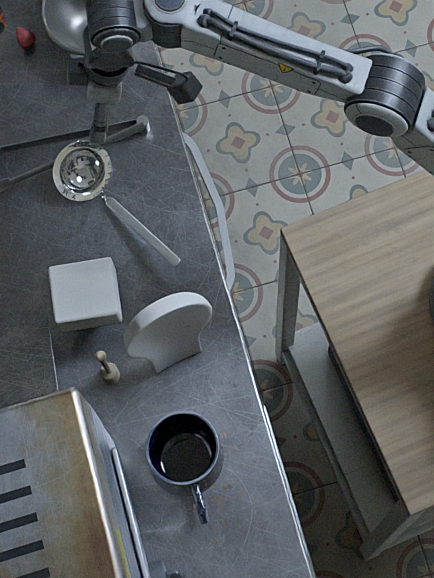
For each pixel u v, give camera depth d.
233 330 1.522
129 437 1.482
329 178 2.546
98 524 1.122
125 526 1.277
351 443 2.229
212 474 1.400
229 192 2.537
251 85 2.610
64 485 1.133
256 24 1.196
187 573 1.434
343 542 2.324
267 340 2.441
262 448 1.478
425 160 1.275
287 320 2.098
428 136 1.227
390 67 1.198
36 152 1.594
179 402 1.494
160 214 1.568
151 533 1.448
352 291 1.686
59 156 1.535
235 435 1.482
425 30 2.649
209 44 1.199
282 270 1.854
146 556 1.440
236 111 2.592
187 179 1.583
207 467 1.464
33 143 1.582
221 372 1.506
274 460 1.473
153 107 1.613
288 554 1.441
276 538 1.446
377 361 1.656
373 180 2.545
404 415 1.634
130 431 1.484
